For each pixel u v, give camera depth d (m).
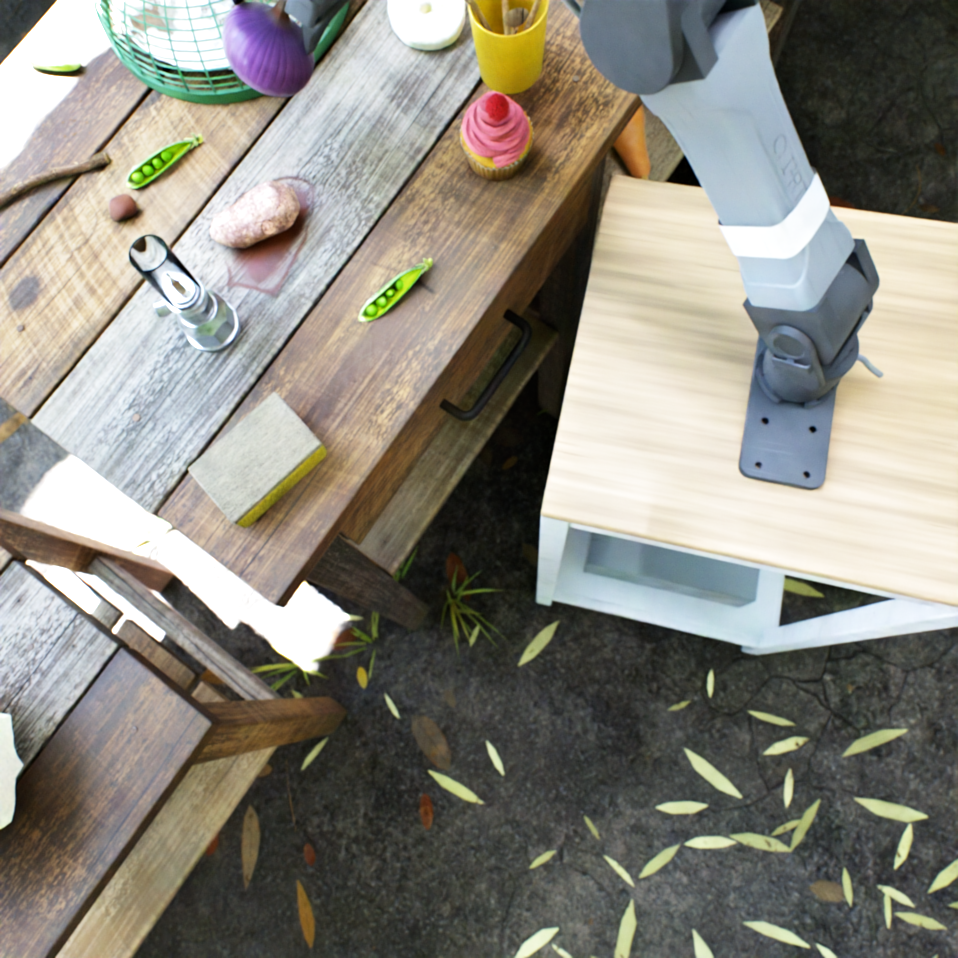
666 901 1.368
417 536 1.145
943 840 1.360
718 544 0.706
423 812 1.428
